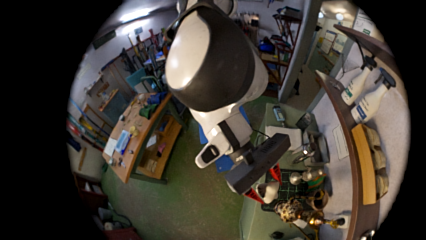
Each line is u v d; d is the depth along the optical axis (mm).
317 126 673
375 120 185
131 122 814
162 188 1122
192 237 796
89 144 660
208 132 182
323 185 446
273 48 1810
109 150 599
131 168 586
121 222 517
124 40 887
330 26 1348
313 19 595
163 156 1199
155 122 939
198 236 817
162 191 1098
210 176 1282
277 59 1531
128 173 543
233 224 950
